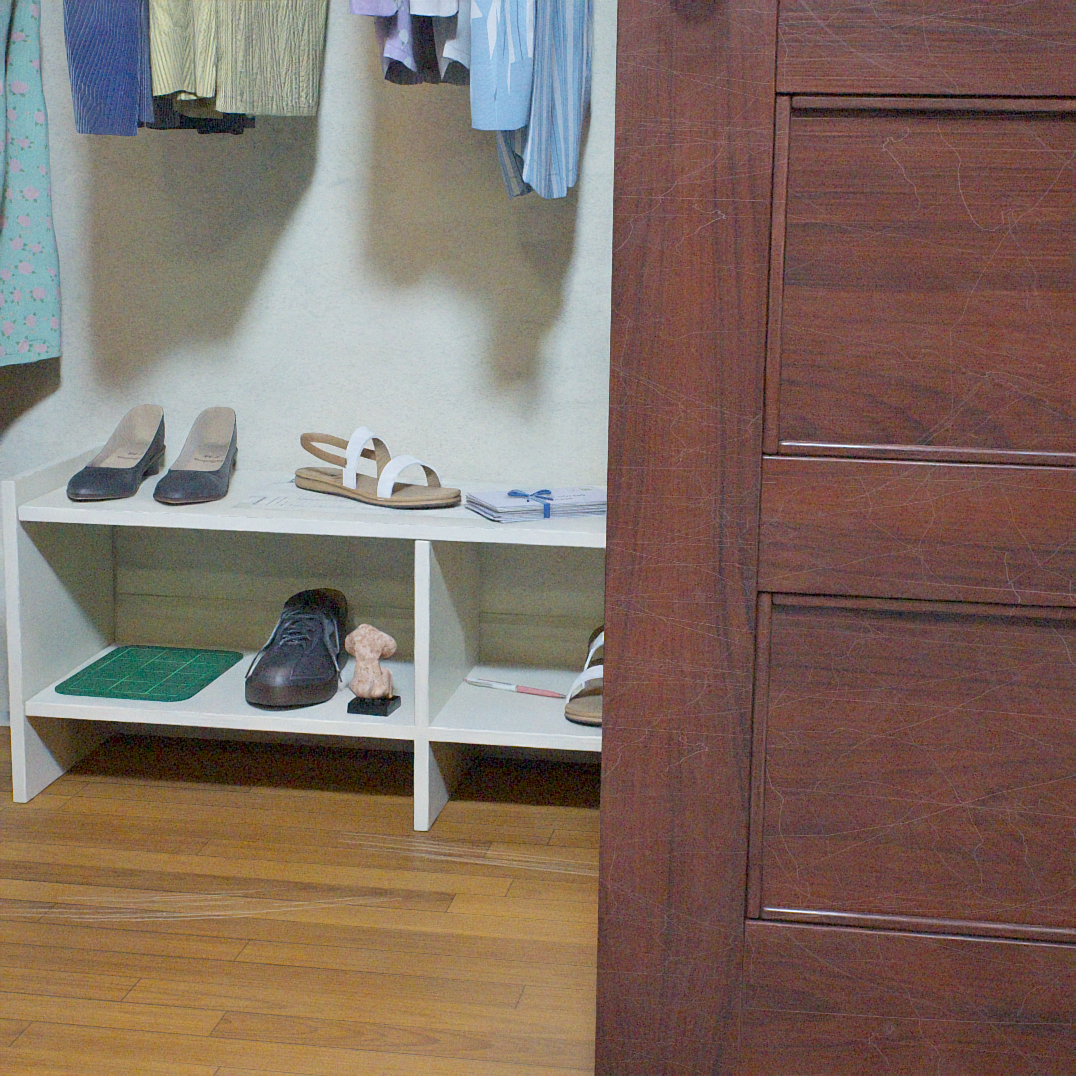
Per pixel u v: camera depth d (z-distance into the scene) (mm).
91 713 2469
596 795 2570
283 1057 1842
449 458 2676
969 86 1408
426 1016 1930
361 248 2640
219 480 2502
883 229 1448
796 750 1532
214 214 2663
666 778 1540
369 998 1968
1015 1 1392
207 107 2238
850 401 1475
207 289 2684
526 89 2062
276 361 2688
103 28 2104
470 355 2644
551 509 2400
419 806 2423
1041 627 1484
